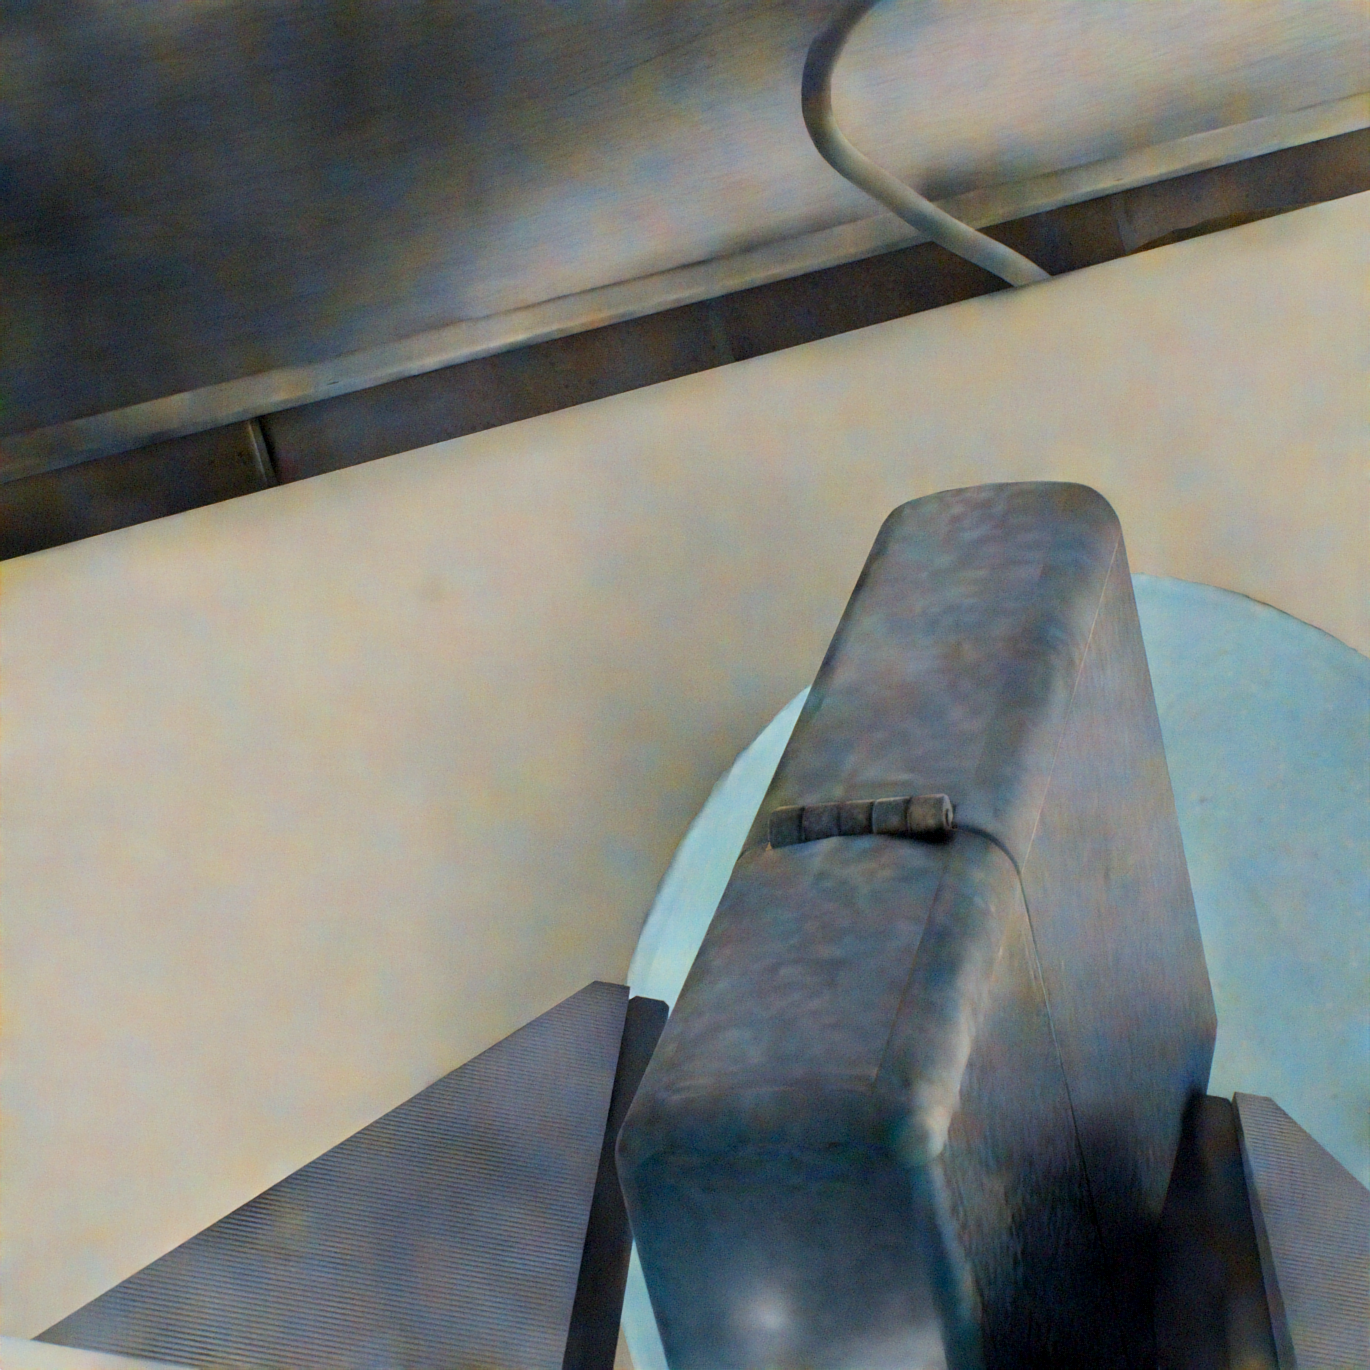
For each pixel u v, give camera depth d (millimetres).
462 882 313
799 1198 115
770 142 900
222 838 303
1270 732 338
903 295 1310
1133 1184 147
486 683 315
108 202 659
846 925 124
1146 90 1071
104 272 763
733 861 310
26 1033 295
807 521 331
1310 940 346
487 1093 136
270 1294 118
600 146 800
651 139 816
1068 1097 136
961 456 339
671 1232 118
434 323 1157
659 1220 118
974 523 155
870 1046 117
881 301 1305
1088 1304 135
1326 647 331
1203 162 1324
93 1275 296
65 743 298
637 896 320
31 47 487
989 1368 119
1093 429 346
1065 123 1103
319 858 307
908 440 337
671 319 1265
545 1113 135
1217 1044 342
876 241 1254
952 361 339
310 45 552
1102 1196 140
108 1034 298
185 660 303
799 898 127
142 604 302
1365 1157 347
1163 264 352
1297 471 356
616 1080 141
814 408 332
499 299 1138
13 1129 294
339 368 1160
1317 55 1127
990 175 1225
